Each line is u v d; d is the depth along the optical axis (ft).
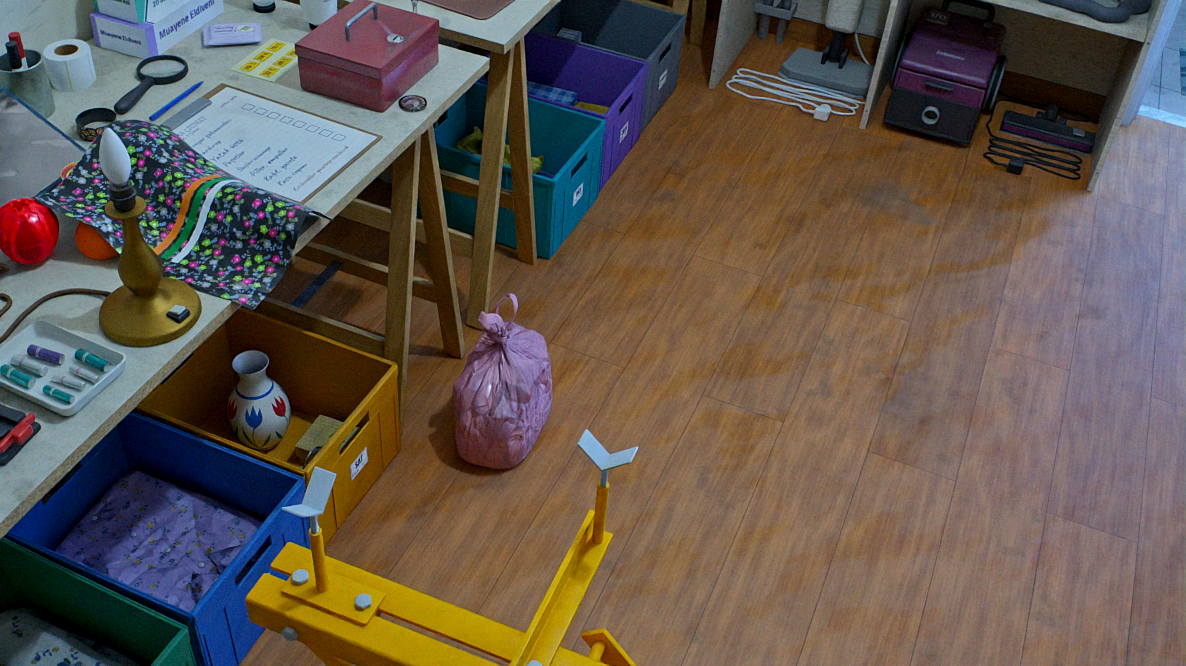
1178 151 11.678
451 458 7.967
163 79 6.583
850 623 7.182
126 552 6.774
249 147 6.172
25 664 6.153
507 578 7.259
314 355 7.722
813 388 8.727
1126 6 10.135
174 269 5.404
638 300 9.361
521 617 7.054
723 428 8.352
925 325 9.364
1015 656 7.080
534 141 10.265
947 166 11.153
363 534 7.440
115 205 4.736
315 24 7.132
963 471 8.198
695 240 10.014
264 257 5.467
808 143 11.301
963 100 11.024
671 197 10.473
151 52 6.776
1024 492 8.088
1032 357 9.158
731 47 12.108
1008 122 11.614
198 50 6.923
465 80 6.874
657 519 7.687
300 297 8.094
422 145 7.094
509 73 7.868
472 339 8.882
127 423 7.057
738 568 7.435
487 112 8.046
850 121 11.659
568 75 11.011
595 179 10.110
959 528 7.807
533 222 9.255
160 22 6.769
